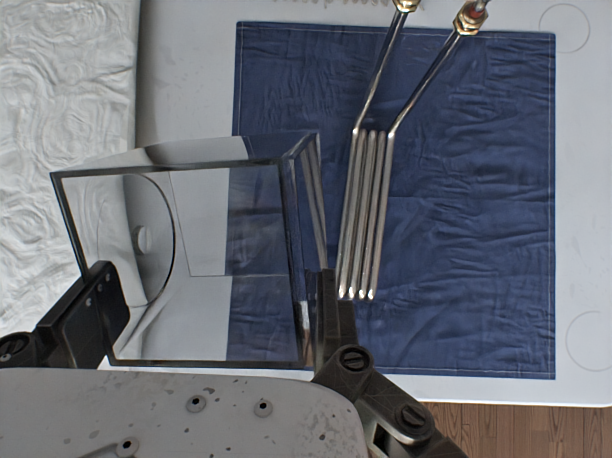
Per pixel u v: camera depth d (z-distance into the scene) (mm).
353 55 539
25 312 499
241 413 81
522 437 1239
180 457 72
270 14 543
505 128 535
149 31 541
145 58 539
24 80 514
